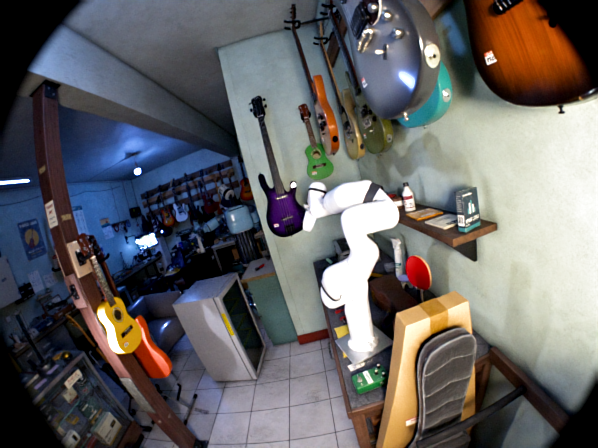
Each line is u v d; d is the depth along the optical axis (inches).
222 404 62.82
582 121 8.52
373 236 80.89
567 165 11.14
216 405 62.52
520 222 18.27
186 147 177.69
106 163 125.91
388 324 39.10
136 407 60.75
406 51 11.20
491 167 20.73
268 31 63.42
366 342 33.76
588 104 7.50
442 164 30.38
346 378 29.92
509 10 7.06
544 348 15.46
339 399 57.74
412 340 19.00
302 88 69.74
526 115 13.70
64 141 69.38
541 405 13.37
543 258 15.70
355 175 76.45
